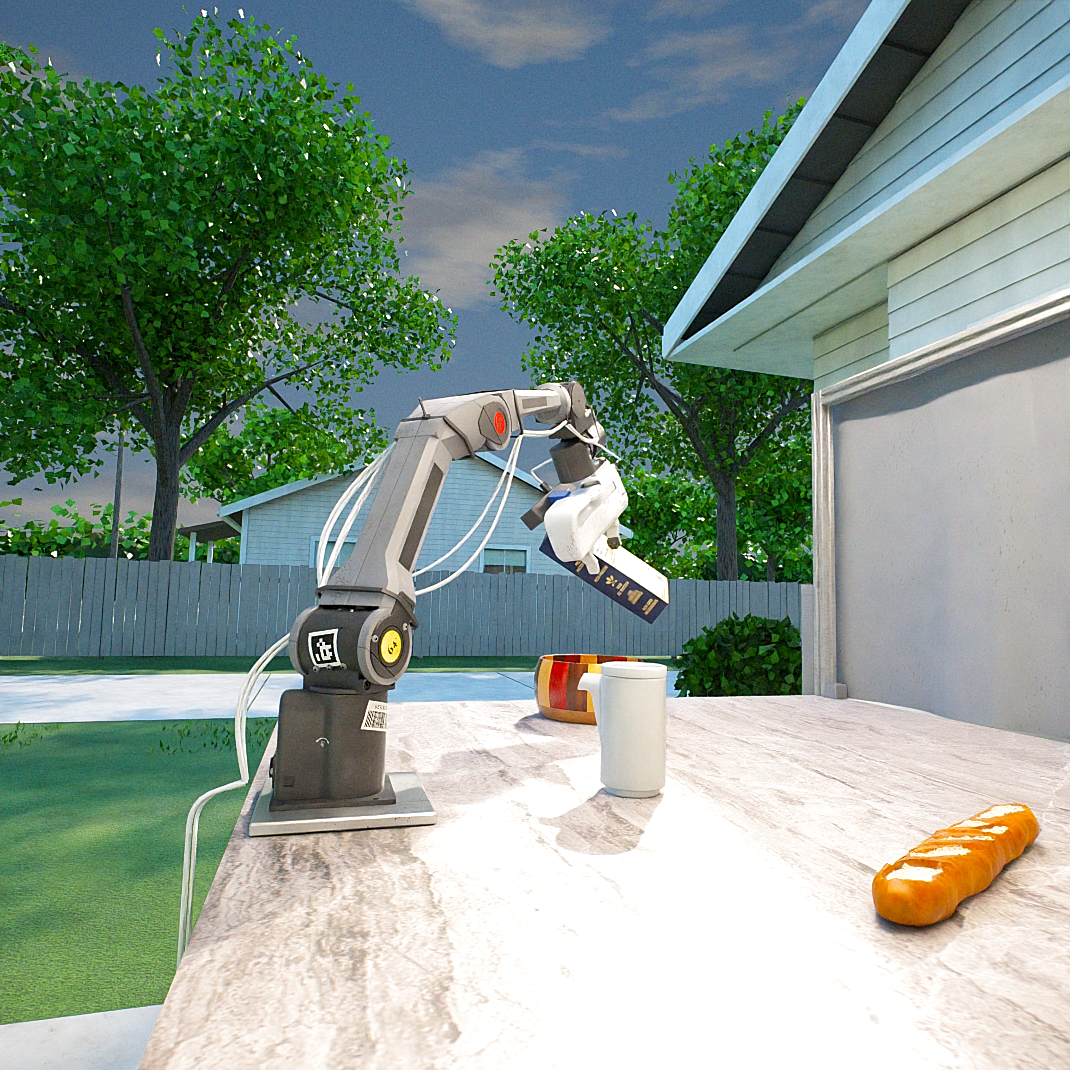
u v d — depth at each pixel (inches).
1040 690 39.72
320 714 22.14
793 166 127.27
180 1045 10.71
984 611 42.56
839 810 23.87
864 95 119.82
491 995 12.25
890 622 50.45
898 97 120.57
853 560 53.48
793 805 24.34
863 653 52.37
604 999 12.21
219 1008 11.68
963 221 106.75
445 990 12.38
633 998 12.27
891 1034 11.41
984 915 15.94
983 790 26.97
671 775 28.15
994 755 33.52
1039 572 40.09
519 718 40.73
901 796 25.83
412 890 16.55
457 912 15.45
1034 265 95.26
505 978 12.81
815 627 54.85
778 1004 12.19
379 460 28.64
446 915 15.29
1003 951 14.27
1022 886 17.67
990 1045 11.18
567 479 40.39
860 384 51.41
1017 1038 11.38
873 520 52.15
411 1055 10.60
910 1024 11.69
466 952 13.72
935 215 107.15
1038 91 96.05
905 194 102.63
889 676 50.41
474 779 26.80
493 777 27.17
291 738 21.84
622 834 20.88
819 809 23.93
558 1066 10.43
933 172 97.95
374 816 20.84
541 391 35.97
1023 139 89.40
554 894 16.52
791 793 25.89
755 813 23.30
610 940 14.34
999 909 16.27
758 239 145.88
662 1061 10.60
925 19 109.40
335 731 22.04
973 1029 11.60
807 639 67.63
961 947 14.40
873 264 122.92
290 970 12.91
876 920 15.55
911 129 117.26
